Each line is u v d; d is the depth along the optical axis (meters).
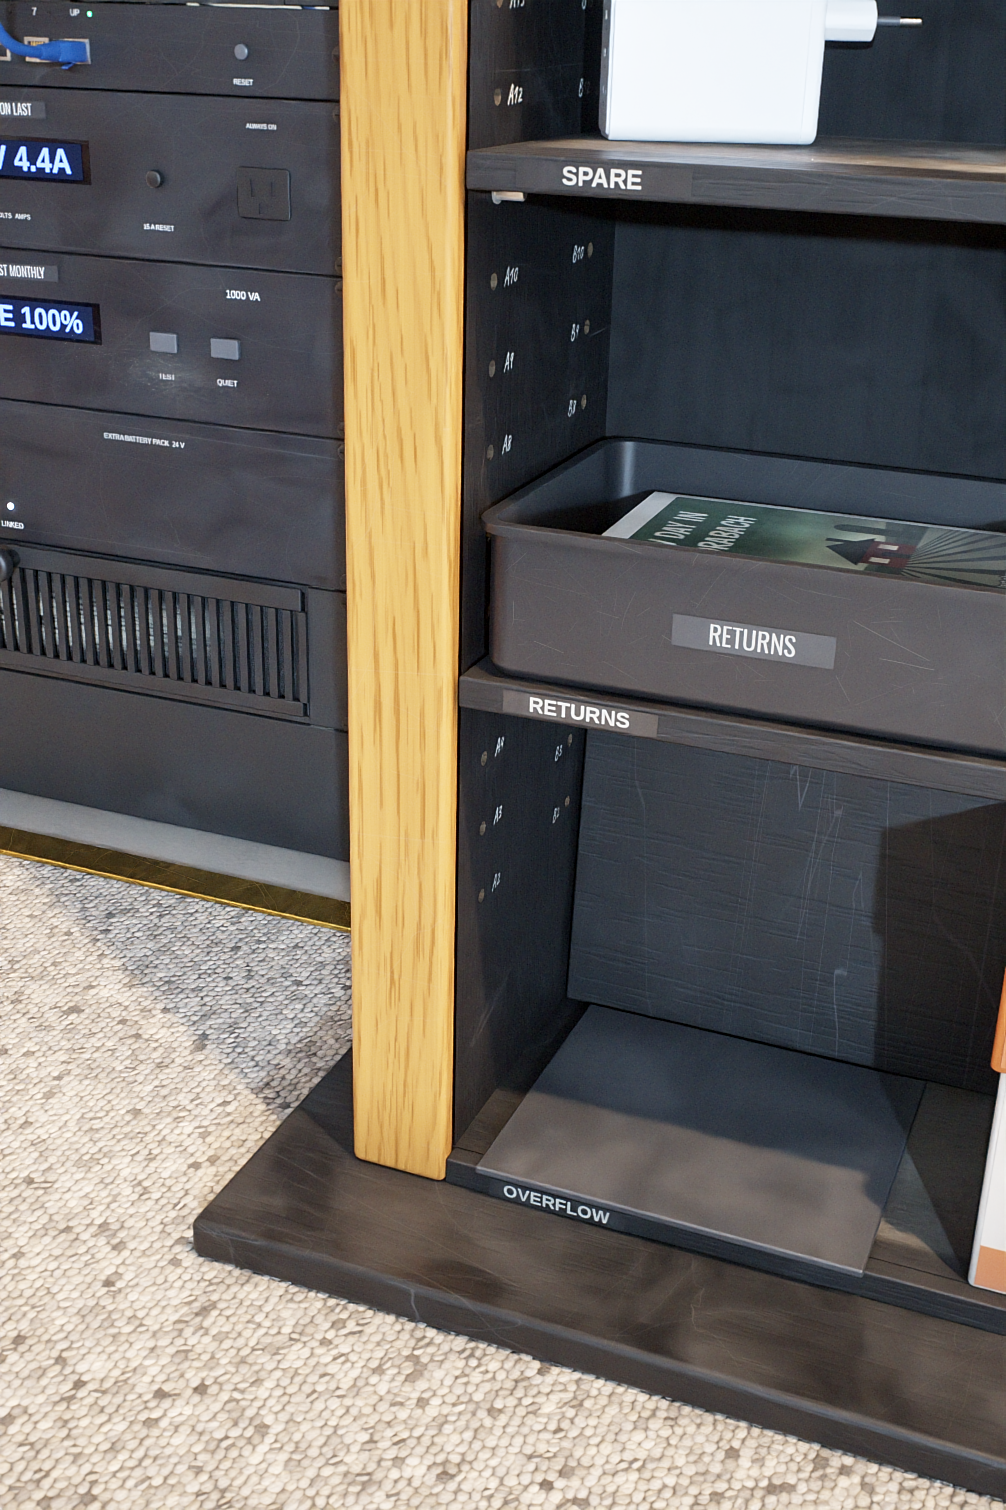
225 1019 0.917
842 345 0.740
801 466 0.748
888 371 0.737
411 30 0.583
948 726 0.609
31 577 1.090
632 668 0.646
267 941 0.994
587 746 0.838
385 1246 0.724
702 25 0.618
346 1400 0.670
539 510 0.698
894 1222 0.727
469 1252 0.722
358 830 0.710
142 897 1.039
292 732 1.064
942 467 0.743
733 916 0.835
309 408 0.977
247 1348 0.694
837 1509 0.627
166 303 0.987
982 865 0.782
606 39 0.634
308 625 1.029
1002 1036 0.642
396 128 0.597
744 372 0.760
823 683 0.620
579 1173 0.745
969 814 0.778
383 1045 0.746
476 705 0.673
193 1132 0.825
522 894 0.796
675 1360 0.668
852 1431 0.644
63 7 0.944
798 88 0.628
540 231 0.677
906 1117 0.789
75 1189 0.784
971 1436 0.635
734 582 0.619
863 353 0.738
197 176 0.951
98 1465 0.637
